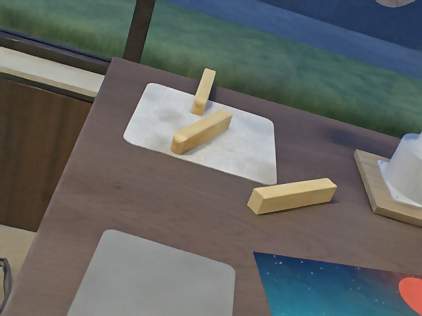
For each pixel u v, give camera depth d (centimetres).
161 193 73.5
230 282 62.0
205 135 87.8
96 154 76.8
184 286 59.3
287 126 105.1
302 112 113.6
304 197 80.4
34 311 51.1
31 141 142.5
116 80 99.4
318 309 63.2
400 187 90.3
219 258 65.7
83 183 70.2
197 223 70.3
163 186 75.1
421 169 87.3
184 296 58.0
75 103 137.4
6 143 142.7
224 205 75.6
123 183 72.8
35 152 144.1
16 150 143.8
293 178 88.2
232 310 58.4
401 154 90.5
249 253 68.2
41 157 144.8
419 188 88.2
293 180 87.6
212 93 107.7
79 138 79.1
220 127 92.0
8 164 145.8
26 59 138.3
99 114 86.8
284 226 75.7
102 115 86.8
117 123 86.1
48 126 140.4
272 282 64.8
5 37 139.4
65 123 140.0
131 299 55.4
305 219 78.9
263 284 64.0
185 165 81.5
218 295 59.7
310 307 63.1
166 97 99.2
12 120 139.5
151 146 82.8
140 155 80.1
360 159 98.7
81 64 142.9
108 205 67.9
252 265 66.4
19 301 51.5
